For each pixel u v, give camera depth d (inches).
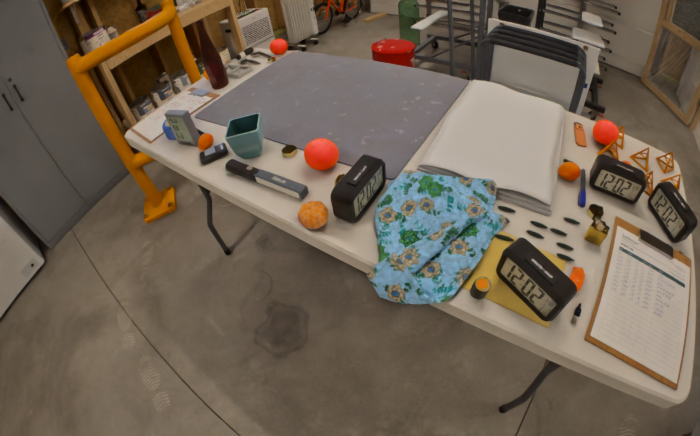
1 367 46.66
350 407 42.10
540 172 25.43
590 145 28.64
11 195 55.66
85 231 73.33
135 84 96.08
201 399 44.64
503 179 25.38
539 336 17.86
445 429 38.21
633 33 86.32
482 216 23.31
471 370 43.10
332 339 49.28
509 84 78.40
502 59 74.04
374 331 49.33
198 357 49.01
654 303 16.89
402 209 24.43
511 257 18.59
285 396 44.00
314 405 42.78
